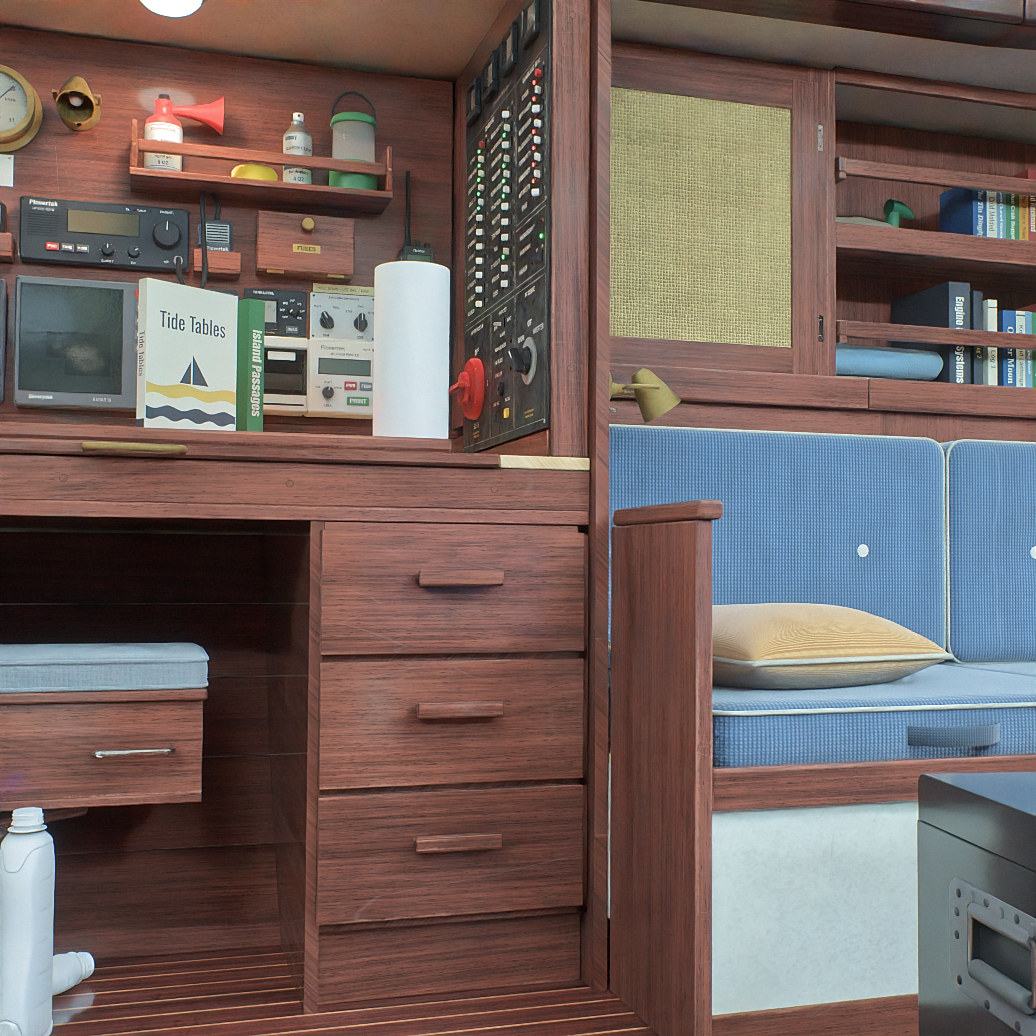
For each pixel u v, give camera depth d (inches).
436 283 70.24
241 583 91.28
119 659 64.90
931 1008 51.04
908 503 85.05
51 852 61.63
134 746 65.33
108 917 75.03
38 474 61.69
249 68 89.71
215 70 89.00
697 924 57.85
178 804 81.39
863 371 95.34
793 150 90.44
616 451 79.03
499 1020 63.83
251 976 70.37
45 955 60.93
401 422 69.33
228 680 87.69
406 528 67.16
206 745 84.55
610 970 68.22
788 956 59.65
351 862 64.89
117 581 88.81
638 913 64.50
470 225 88.06
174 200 87.83
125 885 76.81
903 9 83.22
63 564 88.22
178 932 75.25
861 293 103.82
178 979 69.78
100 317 84.34
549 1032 62.24
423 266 69.81
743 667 63.68
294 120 88.45
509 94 78.86
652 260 87.20
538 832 67.91
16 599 86.37
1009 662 87.41
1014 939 44.18
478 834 65.78
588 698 69.98
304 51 89.84
